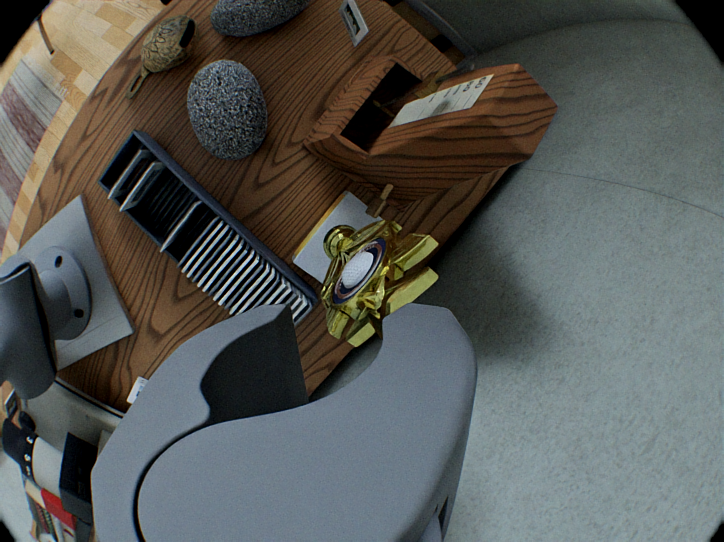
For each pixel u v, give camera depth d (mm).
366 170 292
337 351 387
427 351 88
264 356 114
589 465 143
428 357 85
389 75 293
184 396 73
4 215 738
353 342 203
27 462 176
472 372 78
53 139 754
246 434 63
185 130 278
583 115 326
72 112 750
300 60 281
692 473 77
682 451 93
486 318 287
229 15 211
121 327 308
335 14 268
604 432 148
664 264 164
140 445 57
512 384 226
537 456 175
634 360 156
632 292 181
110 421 297
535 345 230
